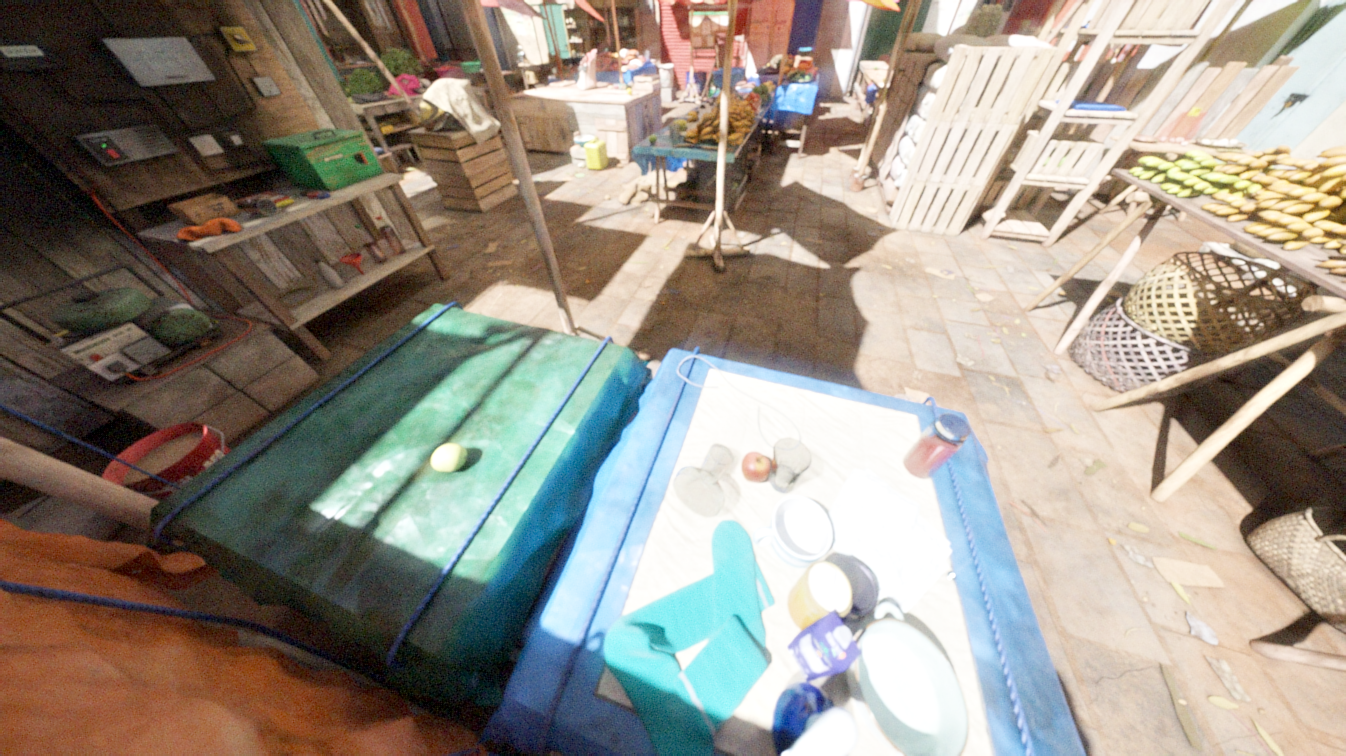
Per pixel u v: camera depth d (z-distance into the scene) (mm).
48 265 1513
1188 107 3314
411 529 713
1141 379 1952
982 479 745
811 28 8555
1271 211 1309
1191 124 3259
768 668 528
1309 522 1200
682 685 504
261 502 754
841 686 513
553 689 513
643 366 1168
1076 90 2444
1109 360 2063
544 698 506
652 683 510
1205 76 3168
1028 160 2758
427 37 8294
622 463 776
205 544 706
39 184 1463
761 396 911
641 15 9351
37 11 1362
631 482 744
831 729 375
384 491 771
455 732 596
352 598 627
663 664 525
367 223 2581
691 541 658
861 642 497
